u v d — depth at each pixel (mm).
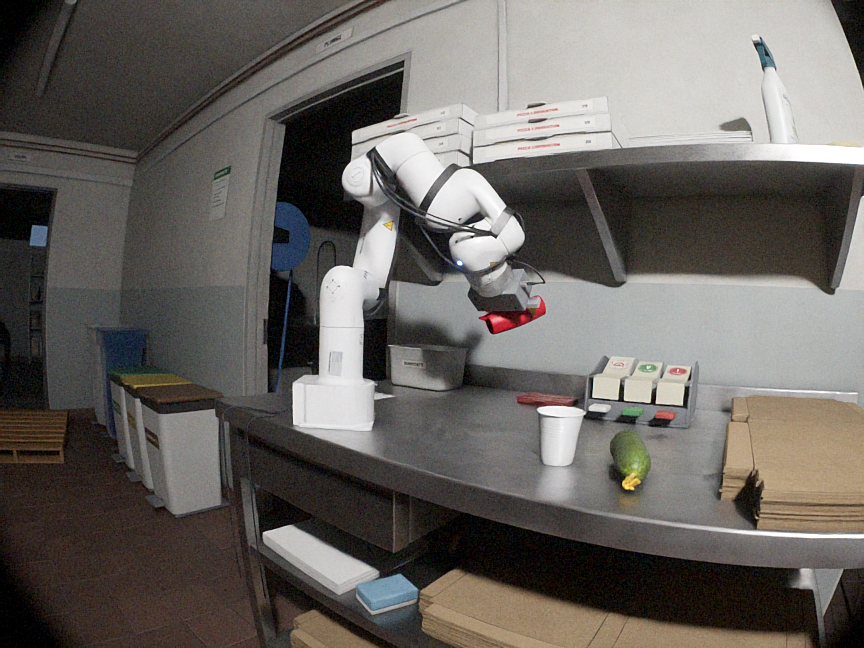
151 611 1115
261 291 2115
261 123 2095
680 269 1022
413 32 1526
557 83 1205
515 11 1278
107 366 2671
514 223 741
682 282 1020
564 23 1182
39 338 5517
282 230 2464
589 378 925
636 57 1062
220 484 2148
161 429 1869
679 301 1024
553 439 607
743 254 927
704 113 966
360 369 817
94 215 3225
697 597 623
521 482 547
